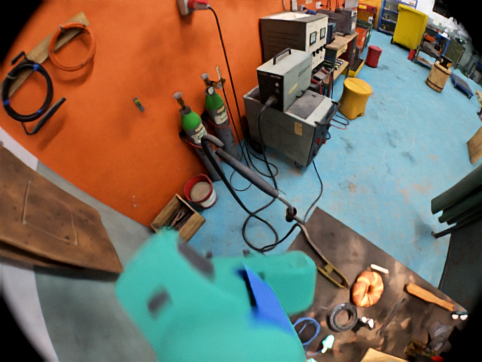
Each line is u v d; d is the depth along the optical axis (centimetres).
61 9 26.9
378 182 139.1
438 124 157.1
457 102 172.9
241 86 144.6
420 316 28.7
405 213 118.5
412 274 36.8
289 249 51.0
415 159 141.1
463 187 56.3
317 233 51.8
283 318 7.8
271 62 98.7
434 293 30.4
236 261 19.5
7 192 19.4
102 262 41.7
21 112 35.2
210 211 155.1
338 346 32.7
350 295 39.9
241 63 128.6
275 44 121.0
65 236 34.1
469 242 54.9
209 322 6.6
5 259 14.3
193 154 144.9
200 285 8.0
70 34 36.7
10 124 32.2
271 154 175.3
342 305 37.7
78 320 23.4
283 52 95.4
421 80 214.5
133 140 95.2
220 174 71.6
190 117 105.1
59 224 34.3
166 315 7.7
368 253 44.8
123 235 87.9
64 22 31.8
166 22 68.4
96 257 40.9
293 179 157.2
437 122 159.1
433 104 177.9
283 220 140.1
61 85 46.8
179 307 7.8
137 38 63.2
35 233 23.4
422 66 245.2
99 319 29.6
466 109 160.6
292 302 14.4
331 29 121.1
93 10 38.3
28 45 24.4
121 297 8.2
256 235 137.7
